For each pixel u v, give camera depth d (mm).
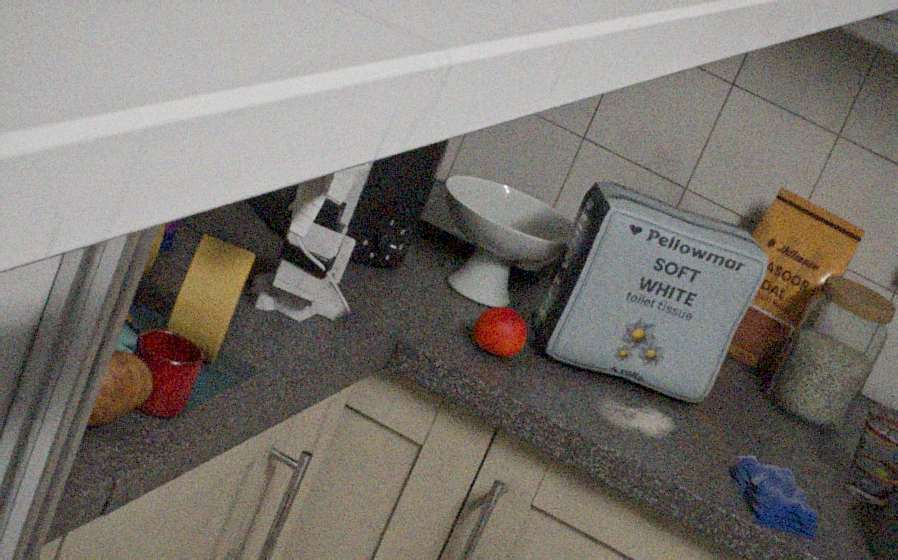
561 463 2208
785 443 2392
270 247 2324
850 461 2423
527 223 2494
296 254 2095
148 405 1796
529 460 2220
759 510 2136
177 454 1770
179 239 2234
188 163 226
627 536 2196
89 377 1018
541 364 2317
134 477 1702
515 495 2232
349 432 2295
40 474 1016
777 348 2586
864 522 2251
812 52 2632
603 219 2272
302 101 248
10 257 198
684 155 2713
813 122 2647
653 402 2345
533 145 2782
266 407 1928
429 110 294
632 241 2278
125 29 237
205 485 1959
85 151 202
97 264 992
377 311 2269
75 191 204
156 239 2003
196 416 1840
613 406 2281
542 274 2626
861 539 2200
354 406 2281
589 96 373
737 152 2688
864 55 2609
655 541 2186
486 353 2281
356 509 2308
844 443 2475
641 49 392
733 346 2610
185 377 1792
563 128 2764
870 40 842
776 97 2658
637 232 2275
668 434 2268
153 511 1862
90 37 229
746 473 2205
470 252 2594
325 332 2151
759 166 2681
